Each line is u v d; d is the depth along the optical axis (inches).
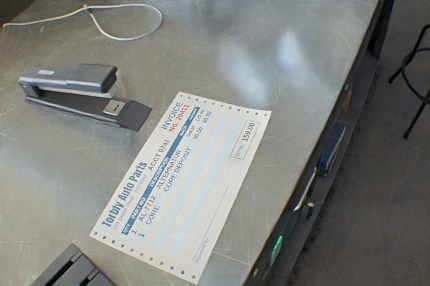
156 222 15.84
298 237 50.72
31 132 20.28
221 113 19.36
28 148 19.53
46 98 21.31
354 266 50.32
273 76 20.71
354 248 52.05
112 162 18.24
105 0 28.72
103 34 25.50
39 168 18.54
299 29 23.23
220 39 23.39
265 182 16.53
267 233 15.00
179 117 19.50
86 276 13.04
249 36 23.27
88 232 15.92
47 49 25.41
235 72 21.27
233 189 16.41
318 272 50.63
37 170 18.47
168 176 17.24
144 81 21.71
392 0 60.31
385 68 74.87
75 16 27.80
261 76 20.82
